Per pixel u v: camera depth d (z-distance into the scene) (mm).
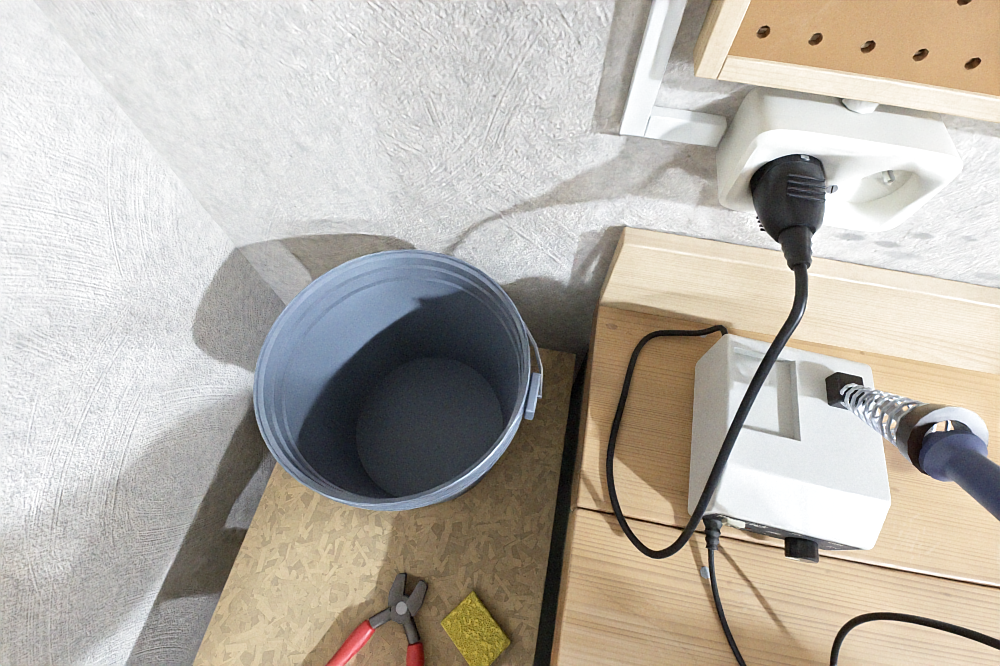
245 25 273
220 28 278
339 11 254
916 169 221
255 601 421
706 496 272
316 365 411
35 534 346
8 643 334
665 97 262
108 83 336
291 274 563
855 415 309
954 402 387
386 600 422
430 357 545
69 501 372
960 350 379
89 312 364
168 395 464
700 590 319
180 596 529
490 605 420
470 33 252
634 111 260
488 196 367
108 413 397
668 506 347
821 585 319
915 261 331
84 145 335
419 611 418
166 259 432
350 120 325
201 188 437
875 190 253
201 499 541
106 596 423
